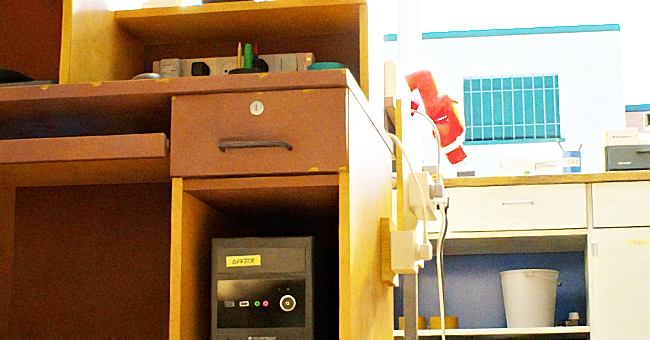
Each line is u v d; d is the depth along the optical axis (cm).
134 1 249.9
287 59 245.7
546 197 411.4
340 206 198.9
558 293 452.4
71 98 208.1
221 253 204.2
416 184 241.9
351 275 197.6
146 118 222.9
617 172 406.9
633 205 405.7
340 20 239.8
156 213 258.7
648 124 437.9
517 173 462.1
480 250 449.8
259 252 203.1
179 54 253.5
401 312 461.3
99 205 261.3
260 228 254.2
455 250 449.4
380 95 241.5
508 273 419.6
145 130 232.6
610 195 407.7
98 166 221.5
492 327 454.3
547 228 409.5
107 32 233.7
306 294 200.5
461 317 457.0
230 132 202.4
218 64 248.3
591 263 406.4
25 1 263.4
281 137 200.7
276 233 253.4
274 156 200.3
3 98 209.6
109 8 235.1
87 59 222.8
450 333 412.3
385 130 260.7
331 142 199.0
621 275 402.1
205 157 202.3
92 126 229.1
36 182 237.3
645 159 409.0
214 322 202.3
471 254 460.8
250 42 251.2
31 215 263.7
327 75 200.0
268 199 213.4
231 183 203.0
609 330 399.5
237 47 251.5
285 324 200.1
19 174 229.1
